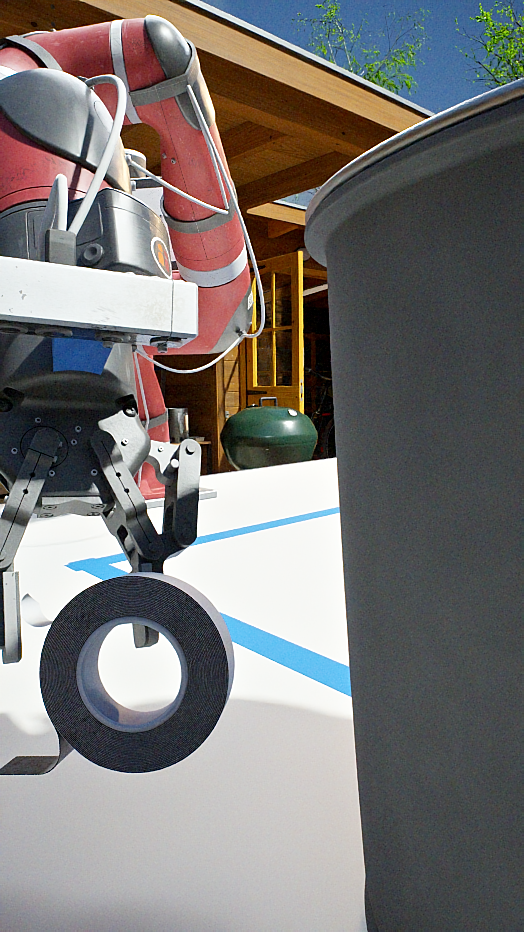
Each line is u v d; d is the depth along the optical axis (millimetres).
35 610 290
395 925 197
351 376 183
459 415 139
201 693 264
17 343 298
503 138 119
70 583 682
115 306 261
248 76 2734
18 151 333
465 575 144
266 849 287
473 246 129
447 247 135
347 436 193
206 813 313
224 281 914
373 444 172
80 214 300
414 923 183
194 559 769
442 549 149
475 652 144
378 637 183
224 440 3562
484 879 152
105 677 462
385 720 185
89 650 271
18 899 258
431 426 147
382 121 3110
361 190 153
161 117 693
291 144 3625
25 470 287
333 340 204
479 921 156
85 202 300
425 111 3320
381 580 177
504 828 144
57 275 250
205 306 954
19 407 303
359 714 212
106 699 281
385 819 194
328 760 356
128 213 317
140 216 322
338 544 829
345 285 181
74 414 314
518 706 136
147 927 244
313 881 267
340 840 292
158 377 5570
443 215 135
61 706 269
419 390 149
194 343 1014
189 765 353
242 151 3330
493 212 124
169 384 5452
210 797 325
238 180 4275
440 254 137
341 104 2902
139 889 264
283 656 493
